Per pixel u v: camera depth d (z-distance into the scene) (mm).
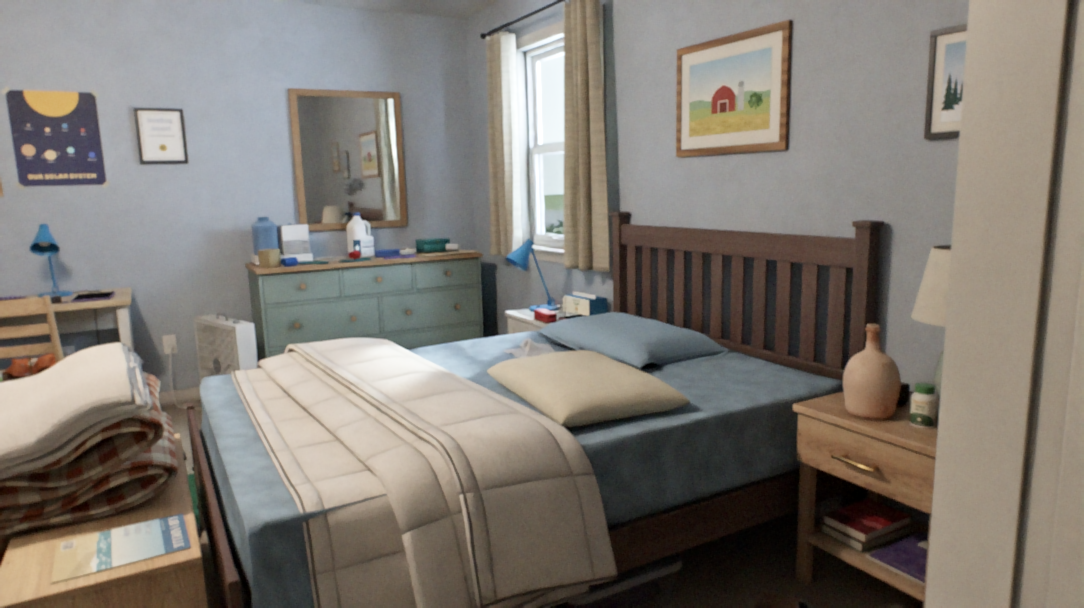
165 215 4224
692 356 2817
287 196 4548
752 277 2876
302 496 1597
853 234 2446
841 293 2443
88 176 4009
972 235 619
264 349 4187
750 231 2803
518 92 4428
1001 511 614
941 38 2097
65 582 1544
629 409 2096
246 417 2238
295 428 2071
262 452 1935
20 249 3901
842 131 2440
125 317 3699
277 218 4537
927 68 2159
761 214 2798
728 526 2164
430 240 4850
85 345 4114
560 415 2012
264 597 1502
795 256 2589
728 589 2257
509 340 3233
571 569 1694
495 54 4267
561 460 1776
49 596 1503
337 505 1584
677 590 2258
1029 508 595
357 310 4394
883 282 2366
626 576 2079
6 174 3826
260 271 4067
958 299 637
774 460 2248
